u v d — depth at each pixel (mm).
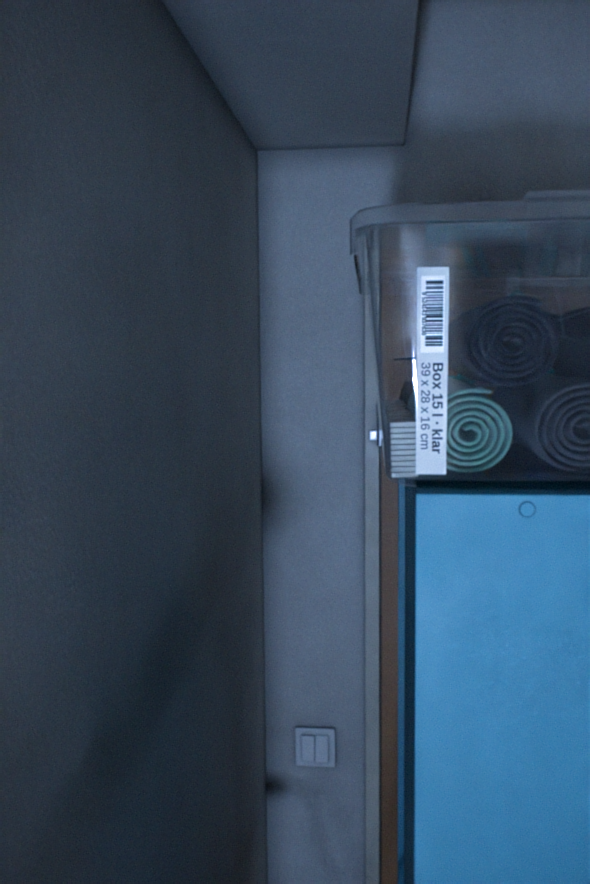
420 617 484
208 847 1184
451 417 519
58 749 639
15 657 564
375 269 1631
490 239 1612
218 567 1254
